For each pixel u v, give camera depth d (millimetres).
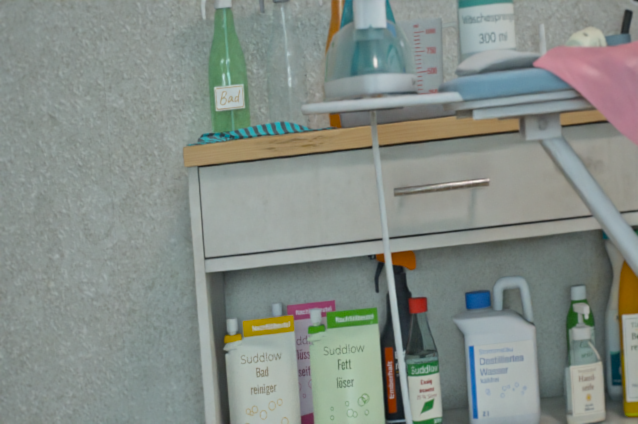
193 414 3210
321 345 2912
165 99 3187
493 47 1870
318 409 2913
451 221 2810
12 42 3188
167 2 3180
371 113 1950
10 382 3214
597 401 2870
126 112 3189
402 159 2808
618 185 2803
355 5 1709
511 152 2804
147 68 3185
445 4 3172
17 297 3207
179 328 3204
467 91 1620
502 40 1873
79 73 3188
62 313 3207
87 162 3194
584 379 2864
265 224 2816
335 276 3187
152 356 3207
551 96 1623
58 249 3202
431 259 3183
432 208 2810
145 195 3195
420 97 1634
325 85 1867
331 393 2898
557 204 2806
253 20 3179
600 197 1766
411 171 2808
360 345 2901
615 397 3064
